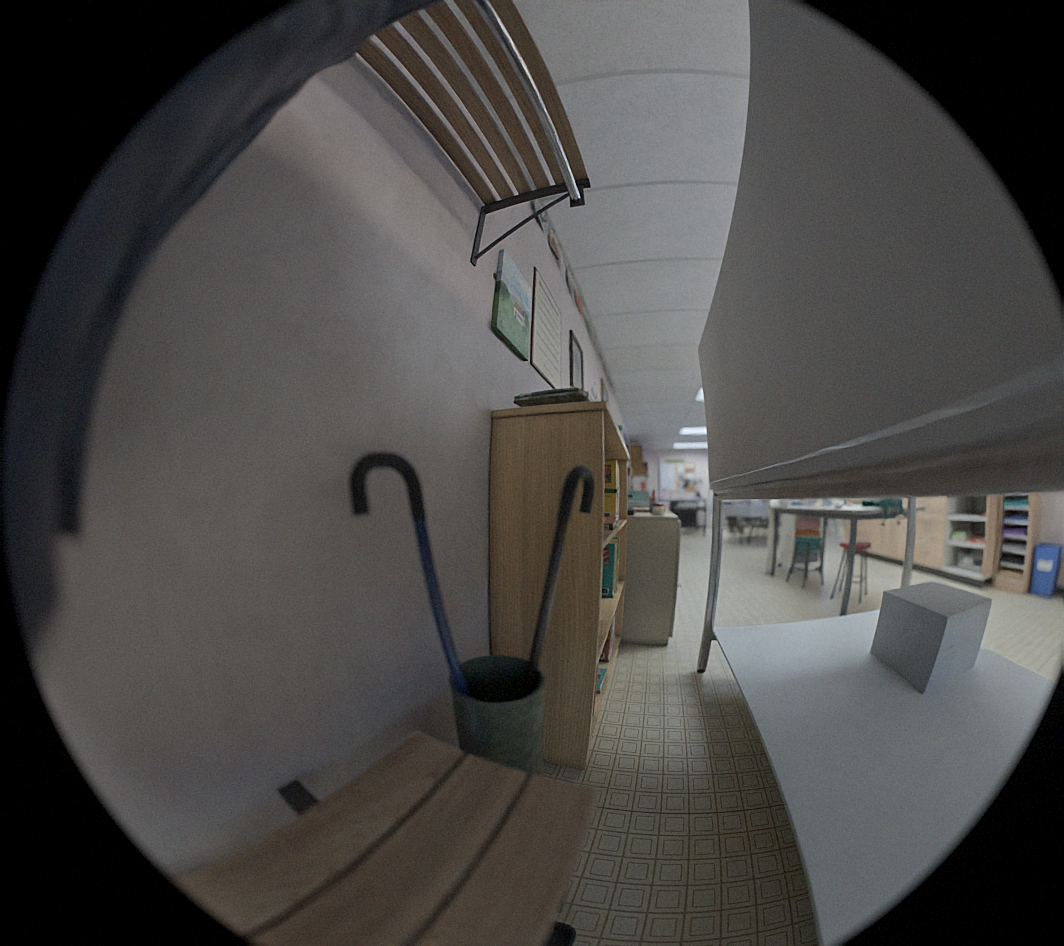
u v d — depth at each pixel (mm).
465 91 263
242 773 124
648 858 303
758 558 3528
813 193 182
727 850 261
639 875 257
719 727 748
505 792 252
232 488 217
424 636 522
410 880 97
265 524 257
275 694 221
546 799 243
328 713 287
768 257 397
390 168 329
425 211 456
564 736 674
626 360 3063
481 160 485
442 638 432
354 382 383
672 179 881
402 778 247
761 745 593
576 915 166
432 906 72
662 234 1279
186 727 90
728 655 904
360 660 369
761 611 1755
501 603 752
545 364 1196
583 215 1210
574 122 638
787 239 306
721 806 409
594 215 1204
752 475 706
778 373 486
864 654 603
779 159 204
